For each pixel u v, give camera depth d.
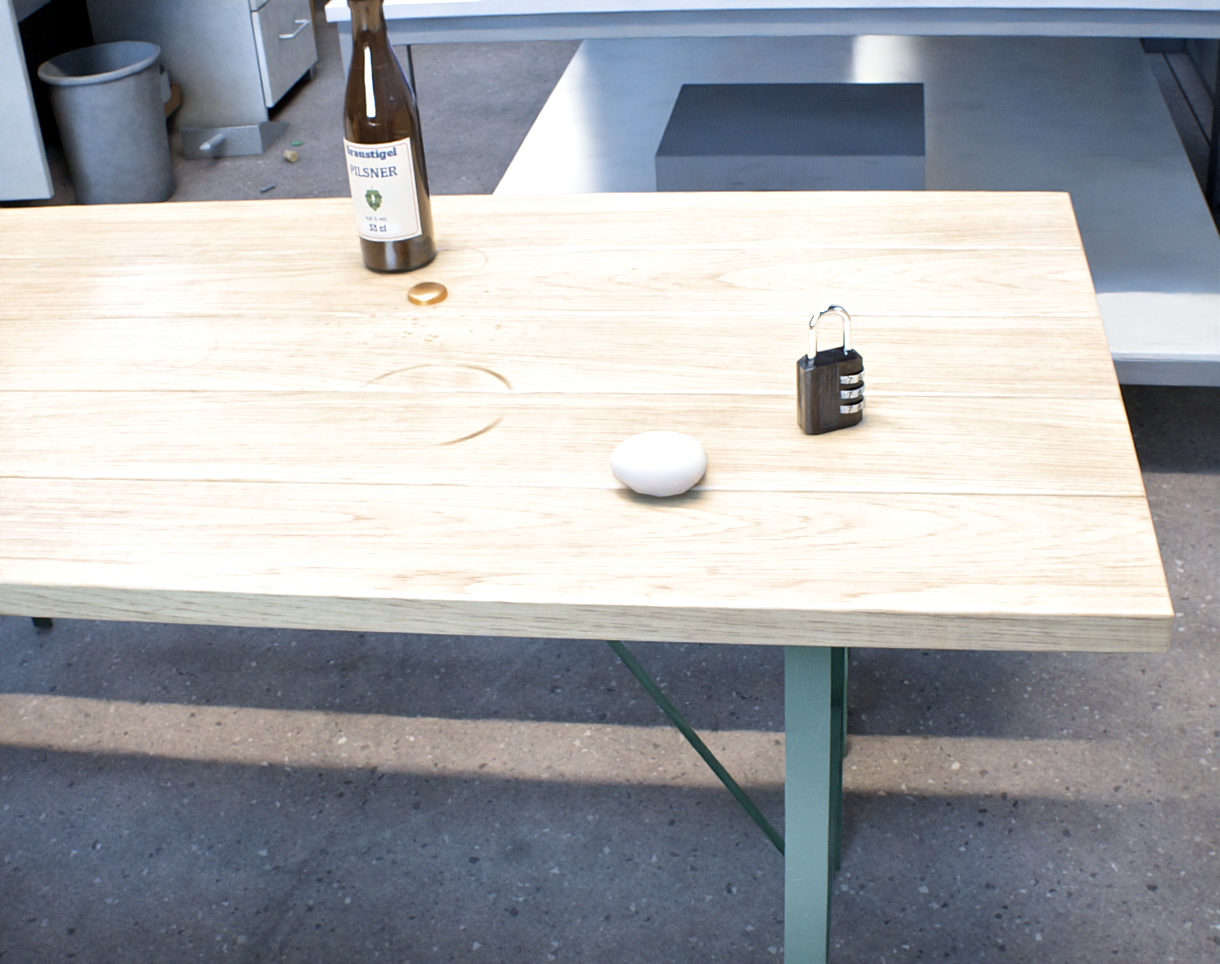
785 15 2.082
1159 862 1.730
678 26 2.115
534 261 1.325
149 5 3.922
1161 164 2.806
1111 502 0.964
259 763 1.997
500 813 1.891
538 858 1.823
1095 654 2.046
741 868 1.785
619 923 1.730
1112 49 3.371
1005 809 1.825
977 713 1.971
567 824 1.867
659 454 0.987
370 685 2.114
